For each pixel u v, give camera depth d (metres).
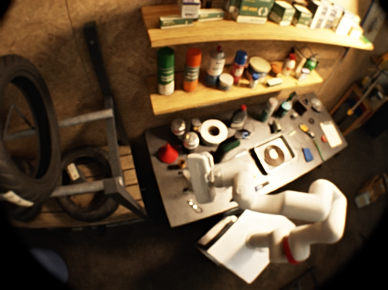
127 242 1.422
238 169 0.626
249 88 0.864
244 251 0.835
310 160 1.130
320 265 1.297
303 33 0.596
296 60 0.961
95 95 0.812
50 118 0.563
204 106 1.169
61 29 0.500
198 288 1.213
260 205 0.597
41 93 0.512
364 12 0.839
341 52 1.182
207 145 1.145
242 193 0.544
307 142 1.227
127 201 0.562
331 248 1.413
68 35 0.532
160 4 0.582
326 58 1.184
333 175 2.010
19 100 0.621
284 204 0.482
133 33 0.641
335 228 0.398
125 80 0.811
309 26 0.649
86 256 1.239
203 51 0.827
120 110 0.957
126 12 0.562
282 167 1.099
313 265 1.312
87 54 0.631
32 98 0.542
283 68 0.940
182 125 1.066
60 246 1.219
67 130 0.921
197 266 1.359
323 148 1.209
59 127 0.635
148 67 0.800
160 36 0.453
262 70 0.827
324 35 0.643
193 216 0.892
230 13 0.587
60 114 0.809
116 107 0.873
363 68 1.619
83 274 1.104
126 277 1.197
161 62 0.648
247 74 0.896
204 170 0.664
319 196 0.453
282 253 0.582
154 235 1.506
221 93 0.825
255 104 1.376
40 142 0.566
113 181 0.465
